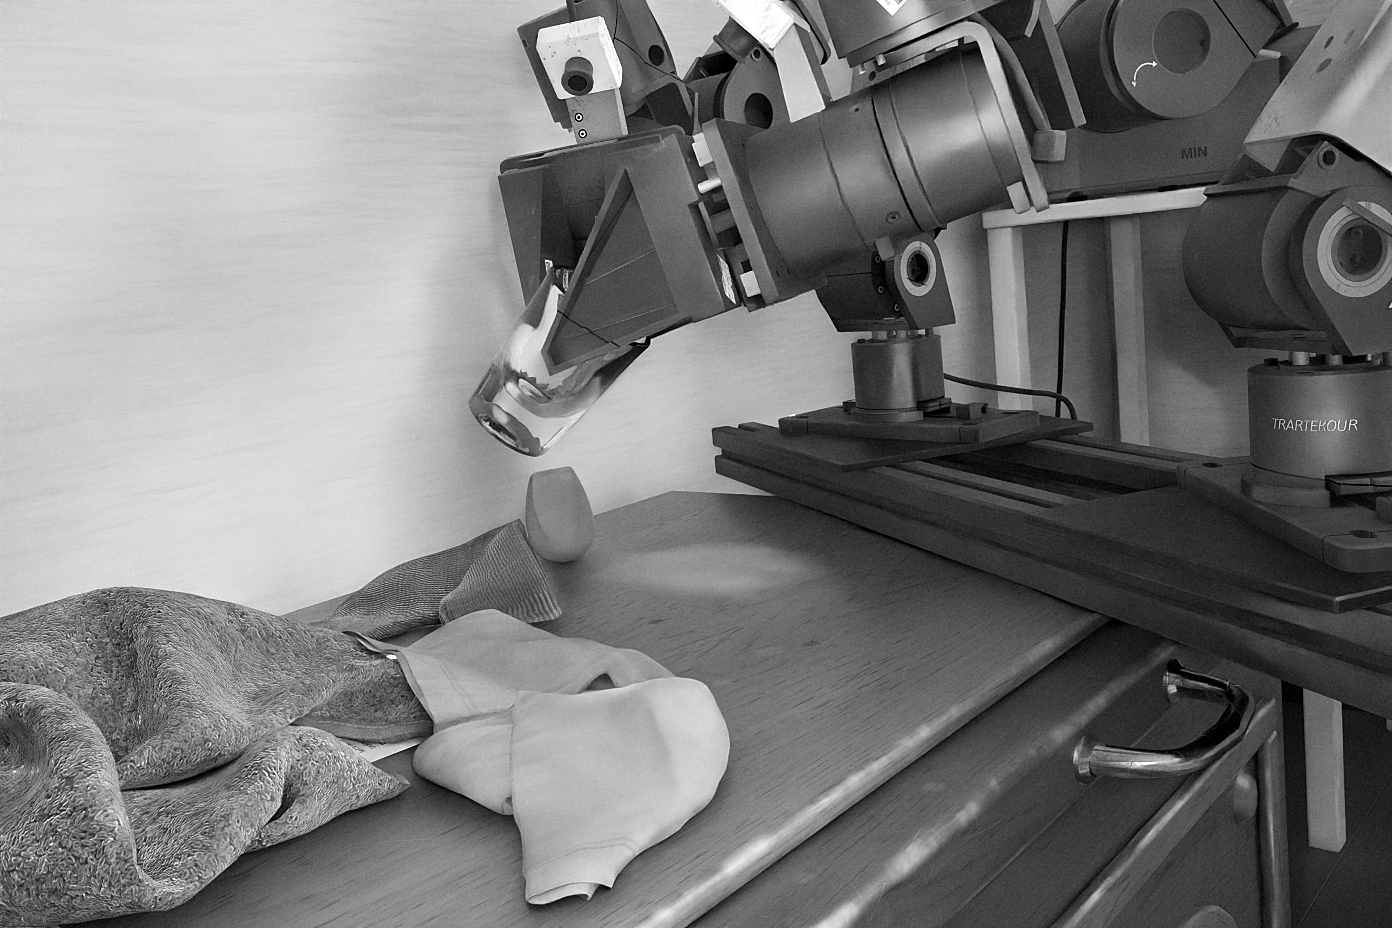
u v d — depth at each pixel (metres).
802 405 1.324
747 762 0.475
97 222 0.763
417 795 0.476
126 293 0.777
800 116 0.510
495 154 0.997
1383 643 0.450
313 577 0.881
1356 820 1.499
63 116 0.747
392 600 0.717
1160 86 0.493
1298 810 1.535
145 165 0.784
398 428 0.932
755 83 0.784
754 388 1.260
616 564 0.805
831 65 1.350
